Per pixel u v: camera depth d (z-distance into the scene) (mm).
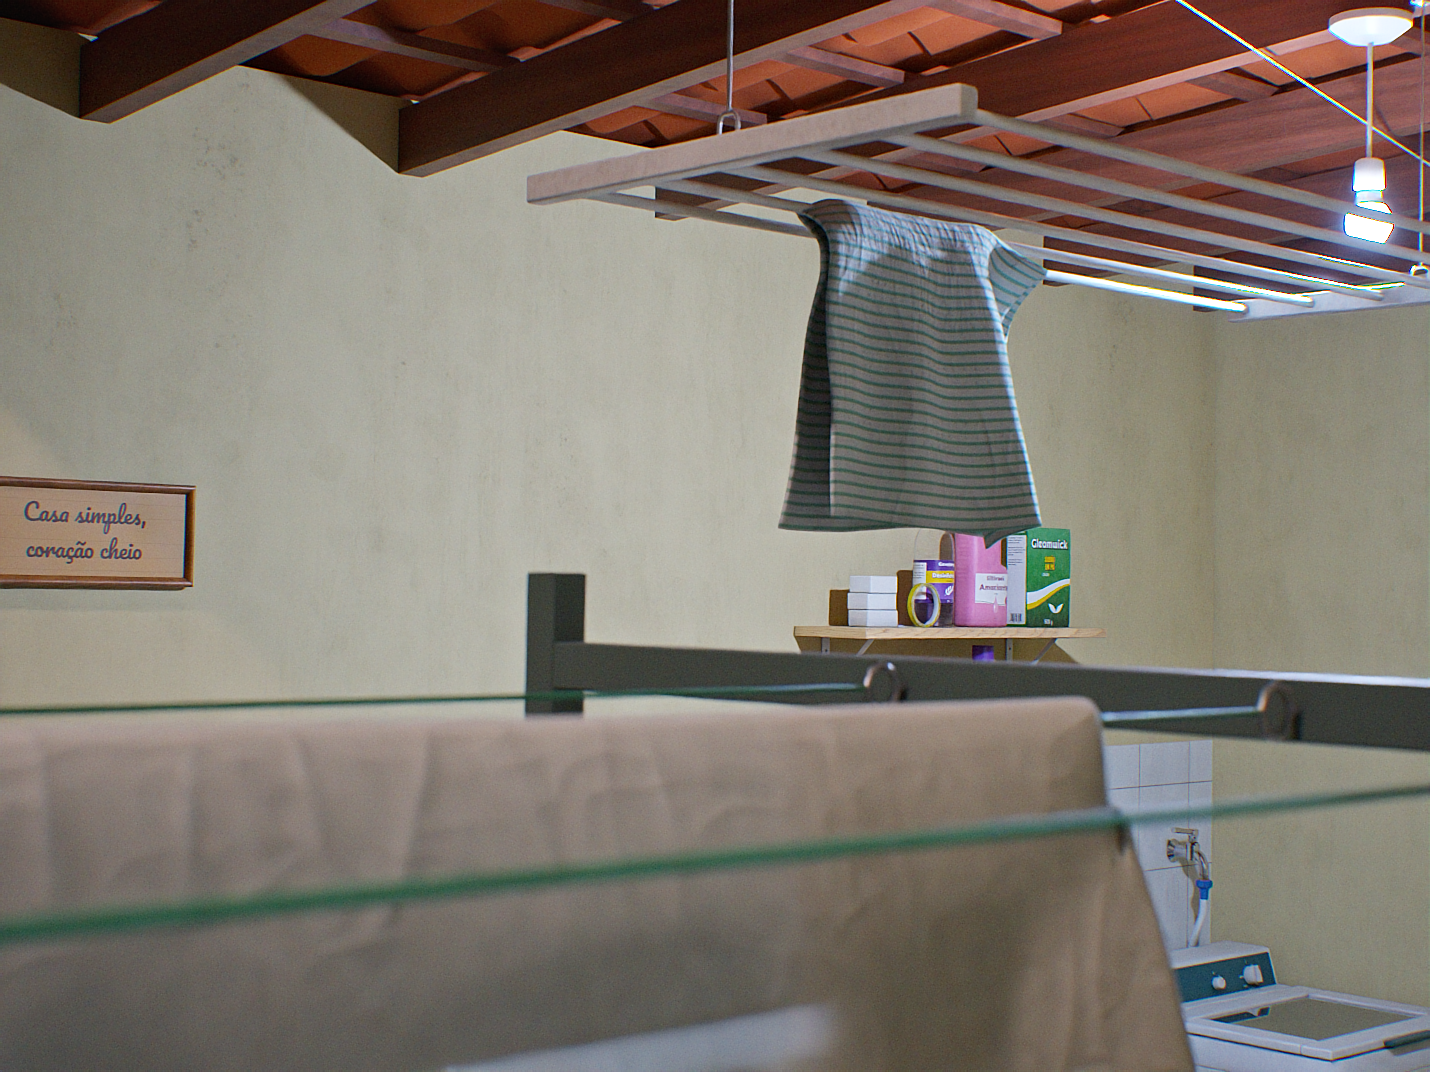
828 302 2123
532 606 1385
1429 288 2614
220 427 3399
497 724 657
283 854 592
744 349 4177
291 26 2828
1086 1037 814
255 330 3443
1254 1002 4775
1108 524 4962
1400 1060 4442
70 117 3230
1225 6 3094
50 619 3203
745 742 718
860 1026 735
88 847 554
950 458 2258
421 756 630
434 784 629
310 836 598
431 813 626
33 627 3185
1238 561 5197
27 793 546
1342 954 4959
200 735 586
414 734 632
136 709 839
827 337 2123
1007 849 794
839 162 1911
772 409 4228
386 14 3267
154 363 3322
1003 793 798
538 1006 645
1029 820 805
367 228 3588
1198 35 3127
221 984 576
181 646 3350
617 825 670
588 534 3908
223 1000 576
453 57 3348
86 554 3226
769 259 4225
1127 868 852
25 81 3182
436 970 621
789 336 4261
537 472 3829
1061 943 812
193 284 3368
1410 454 4867
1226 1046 4442
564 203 3875
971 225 2333
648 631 4005
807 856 412
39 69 3197
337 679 3543
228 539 3407
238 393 3421
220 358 3399
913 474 2215
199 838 576
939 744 782
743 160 1864
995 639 4685
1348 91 3594
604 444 3935
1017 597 4564
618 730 685
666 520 4037
